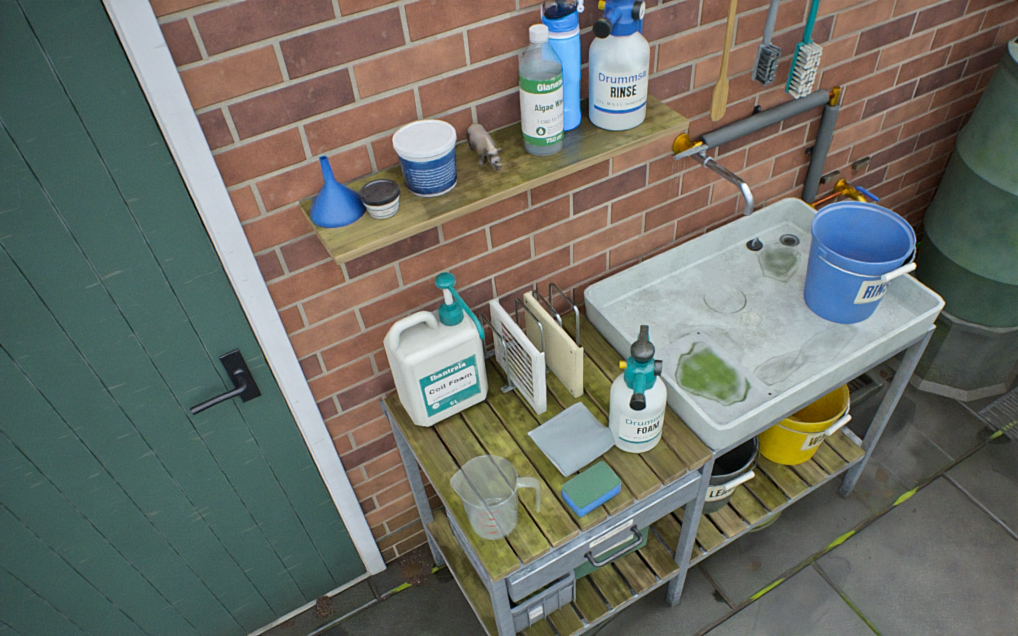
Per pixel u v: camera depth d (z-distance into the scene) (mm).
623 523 1582
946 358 2617
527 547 1485
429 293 1712
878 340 1716
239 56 1162
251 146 1268
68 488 1534
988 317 2429
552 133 1399
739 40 1696
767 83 1715
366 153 1393
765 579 2273
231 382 1581
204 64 1144
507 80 1450
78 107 1089
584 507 1499
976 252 2283
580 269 1934
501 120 1503
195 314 1427
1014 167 2065
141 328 1385
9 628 1702
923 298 1832
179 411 1558
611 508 1533
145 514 1697
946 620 2154
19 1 968
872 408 2679
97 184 1175
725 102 1711
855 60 1958
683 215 2008
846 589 2236
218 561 1941
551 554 1534
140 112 1140
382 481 2085
